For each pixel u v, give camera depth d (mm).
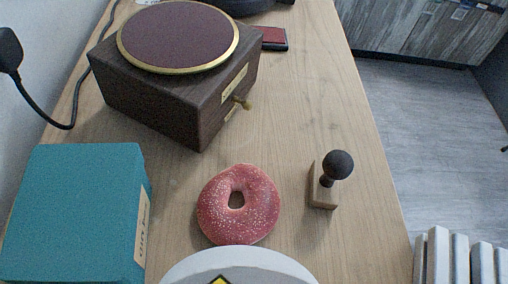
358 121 408
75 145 244
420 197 1339
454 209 1318
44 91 376
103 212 214
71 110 370
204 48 304
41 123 374
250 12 515
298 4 574
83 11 465
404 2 1514
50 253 192
